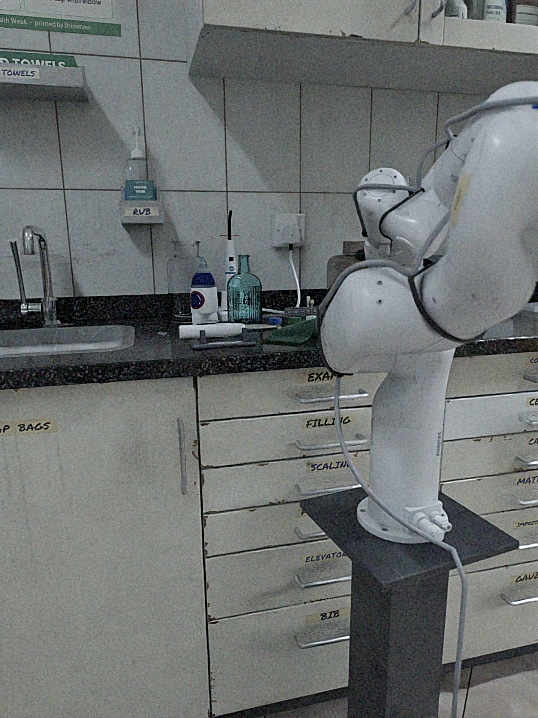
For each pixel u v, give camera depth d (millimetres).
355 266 560
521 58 1164
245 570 1016
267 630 1060
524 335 1047
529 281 435
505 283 411
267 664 1078
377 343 533
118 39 1207
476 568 1162
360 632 778
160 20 1219
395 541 679
